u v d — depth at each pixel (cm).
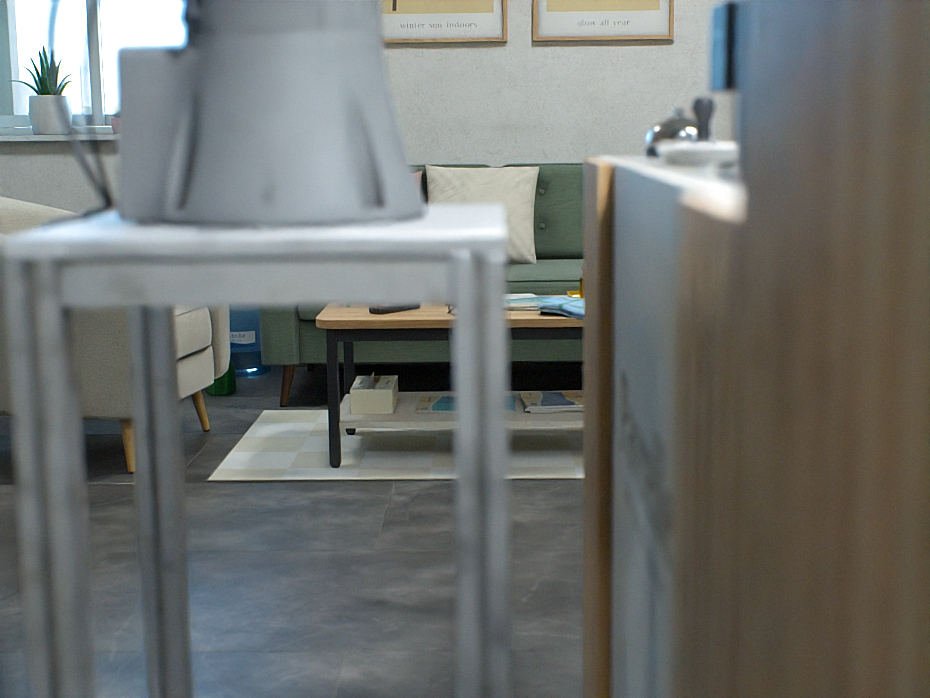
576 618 265.7
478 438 106.1
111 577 293.4
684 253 85.7
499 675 108.4
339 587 285.2
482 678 109.2
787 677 56.9
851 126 44.6
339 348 463.8
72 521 107.6
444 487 362.8
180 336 394.4
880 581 42.2
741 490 65.2
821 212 49.4
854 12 44.0
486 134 531.8
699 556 79.5
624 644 147.8
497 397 104.8
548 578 289.3
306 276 103.9
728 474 69.5
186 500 353.3
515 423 379.4
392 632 259.5
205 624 264.9
